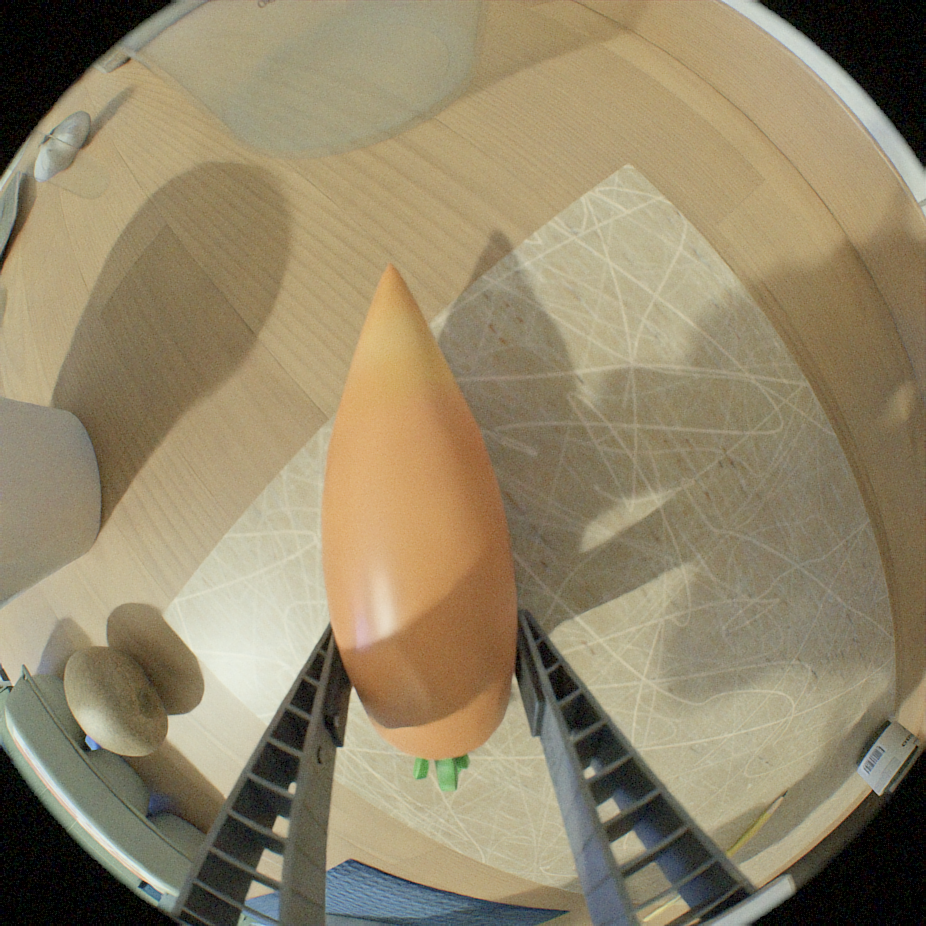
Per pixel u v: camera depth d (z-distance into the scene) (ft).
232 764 0.407
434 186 0.357
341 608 0.250
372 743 0.388
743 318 0.353
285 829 0.416
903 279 0.278
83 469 0.347
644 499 0.366
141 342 0.369
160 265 0.363
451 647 0.237
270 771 0.197
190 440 0.376
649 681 0.379
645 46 0.332
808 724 0.388
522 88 0.345
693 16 0.209
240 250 0.362
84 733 0.373
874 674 0.384
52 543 0.284
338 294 0.366
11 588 0.208
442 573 0.232
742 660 0.378
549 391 0.360
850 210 0.301
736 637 0.376
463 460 0.246
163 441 0.377
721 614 0.374
